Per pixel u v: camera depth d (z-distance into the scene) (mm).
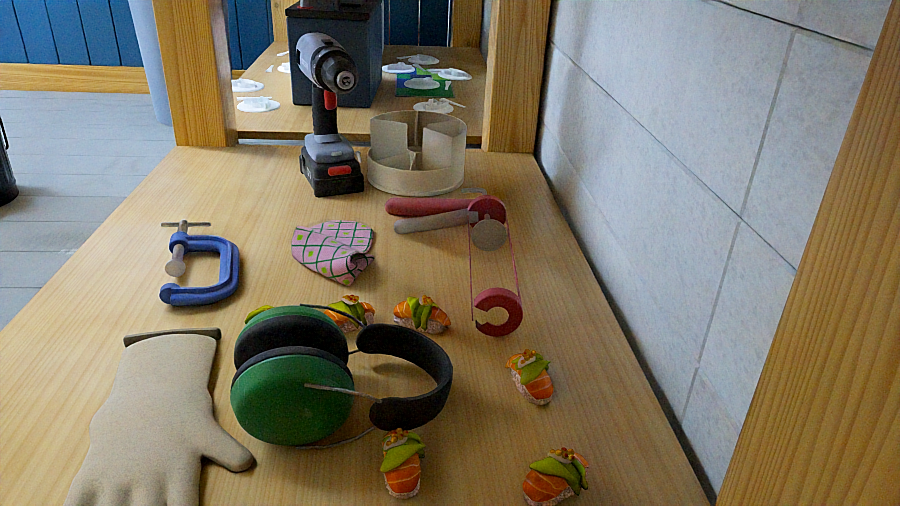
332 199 967
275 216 907
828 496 235
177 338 625
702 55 543
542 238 883
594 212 843
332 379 505
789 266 422
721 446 505
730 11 497
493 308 724
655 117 642
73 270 755
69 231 1296
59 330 652
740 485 295
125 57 2135
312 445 519
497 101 1143
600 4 825
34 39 2089
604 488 505
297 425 498
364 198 975
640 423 571
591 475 516
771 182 440
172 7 1034
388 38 2161
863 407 217
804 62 405
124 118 1948
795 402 255
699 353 544
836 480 230
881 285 210
